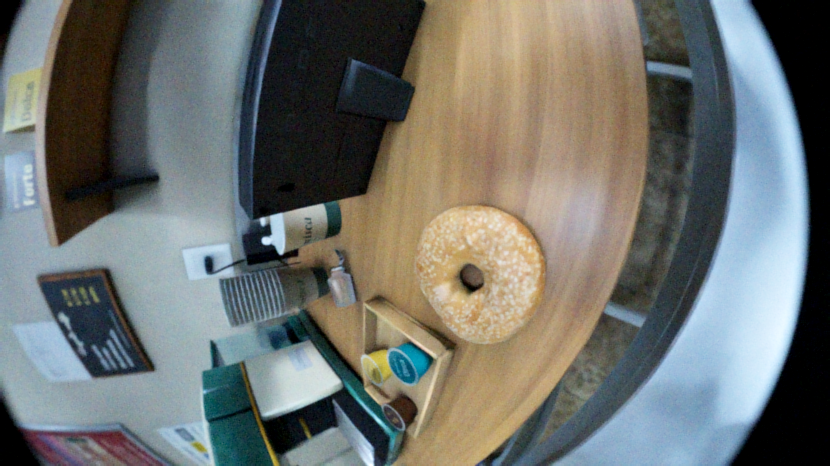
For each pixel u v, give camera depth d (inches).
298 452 29.21
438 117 5.74
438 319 6.46
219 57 12.07
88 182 5.85
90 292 7.37
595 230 3.07
